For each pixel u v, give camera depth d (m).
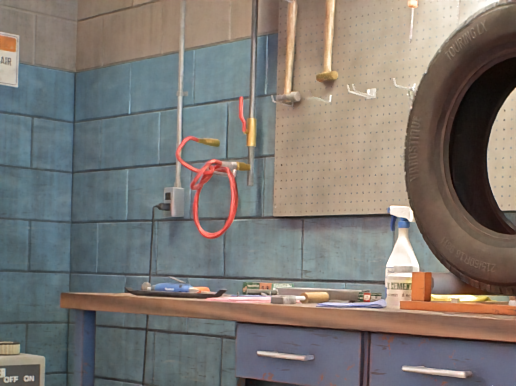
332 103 3.423
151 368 4.102
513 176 2.941
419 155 2.571
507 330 2.097
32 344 4.390
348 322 2.391
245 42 3.754
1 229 4.282
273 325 2.622
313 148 3.479
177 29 4.022
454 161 2.743
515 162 2.937
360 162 3.335
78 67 4.482
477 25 2.459
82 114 4.457
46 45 4.401
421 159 2.568
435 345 2.273
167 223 4.047
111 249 4.297
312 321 2.470
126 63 4.252
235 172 3.771
